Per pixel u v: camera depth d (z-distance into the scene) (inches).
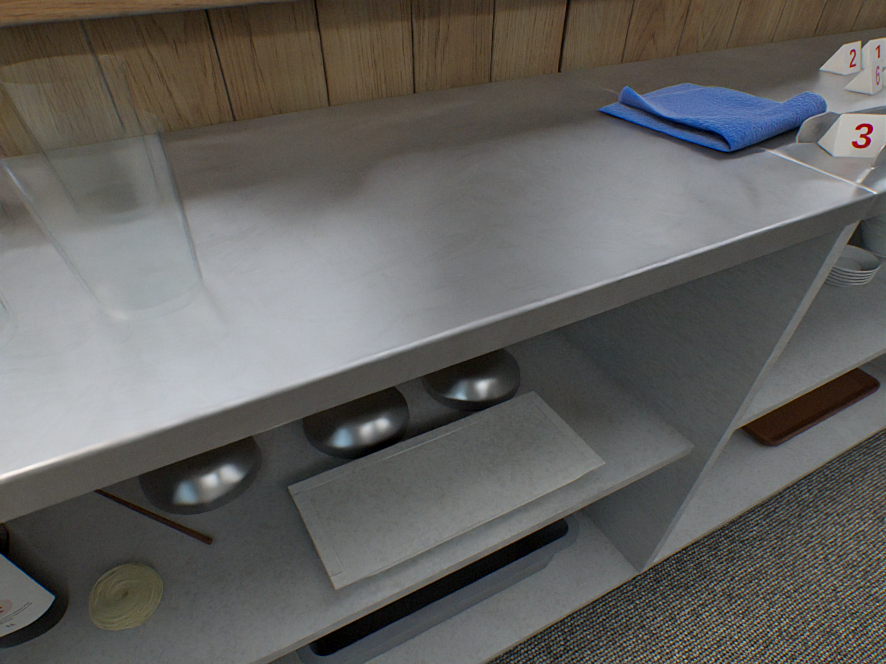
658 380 29.25
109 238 15.00
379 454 25.33
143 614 21.37
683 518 41.26
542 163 18.96
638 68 28.34
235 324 12.21
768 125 20.15
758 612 40.33
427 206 16.48
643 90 25.46
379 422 27.83
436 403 30.76
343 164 18.78
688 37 30.18
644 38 28.85
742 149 20.14
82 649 20.85
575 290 13.31
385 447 28.11
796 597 41.17
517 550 39.12
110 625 20.84
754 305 22.57
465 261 14.21
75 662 20.50
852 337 35.32
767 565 43.11
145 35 18.95
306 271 13.81
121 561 23.57
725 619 39.95
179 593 22.55
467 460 25.17
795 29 33.68
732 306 23.52
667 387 28.84
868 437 47.94
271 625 21.63
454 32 23.97
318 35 21.54
